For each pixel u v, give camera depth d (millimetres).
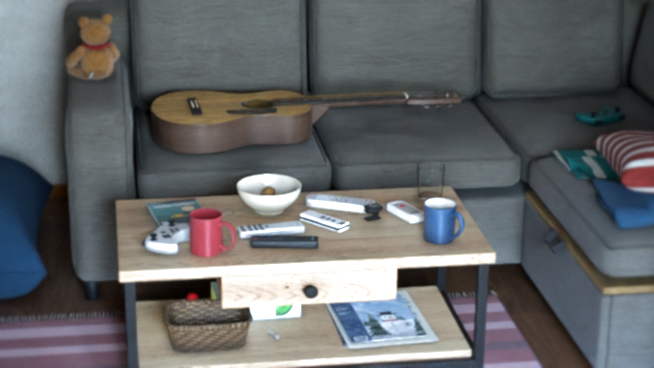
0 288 4332
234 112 4408
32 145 5118
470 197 4425
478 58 4850
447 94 4582
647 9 4889
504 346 4101
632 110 4794
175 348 3741
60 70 5044
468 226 3806
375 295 3644
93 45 4381
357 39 4749
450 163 4364
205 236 3581
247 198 3831
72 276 4551
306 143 4443
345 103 4524
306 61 4923
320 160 4339
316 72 4780
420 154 4375
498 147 4440
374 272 3623
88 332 4165
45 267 4615
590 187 4075
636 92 4950
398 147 4417
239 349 3760
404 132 4543
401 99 4559
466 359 3757
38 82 5047
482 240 3717
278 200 3815
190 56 4684
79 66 4437
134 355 3604
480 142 4463
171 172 4255
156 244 3603
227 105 4478
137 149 4451
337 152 4415
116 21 4791
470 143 4443
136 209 3904
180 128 4304
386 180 4349
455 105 4808
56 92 5068
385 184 4352
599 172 4167
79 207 4244
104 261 4306
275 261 3578
